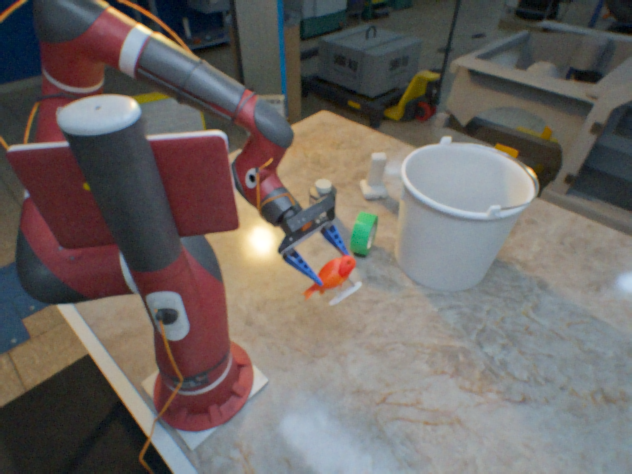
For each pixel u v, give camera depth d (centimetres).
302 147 158.5
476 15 677.0
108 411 165.9
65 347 188.9
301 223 75.6
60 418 163.6
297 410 79.5
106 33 65.5
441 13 685.1
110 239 55.2
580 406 80.7
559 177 201.8
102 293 62.1
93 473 148.5
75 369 180.0
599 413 79.6
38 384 174.5
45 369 180.3
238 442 74.8
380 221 124.2
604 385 84.1
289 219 74.4
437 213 86.3
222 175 51.5
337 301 80.9
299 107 345.7
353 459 72.8
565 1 753.3
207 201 53.7
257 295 101.5
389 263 110.5
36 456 152.7
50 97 74.3
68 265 58.6
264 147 77.8
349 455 73.3
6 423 161.8
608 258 112.8
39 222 61.3
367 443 74.9
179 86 70.1
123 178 43.3
